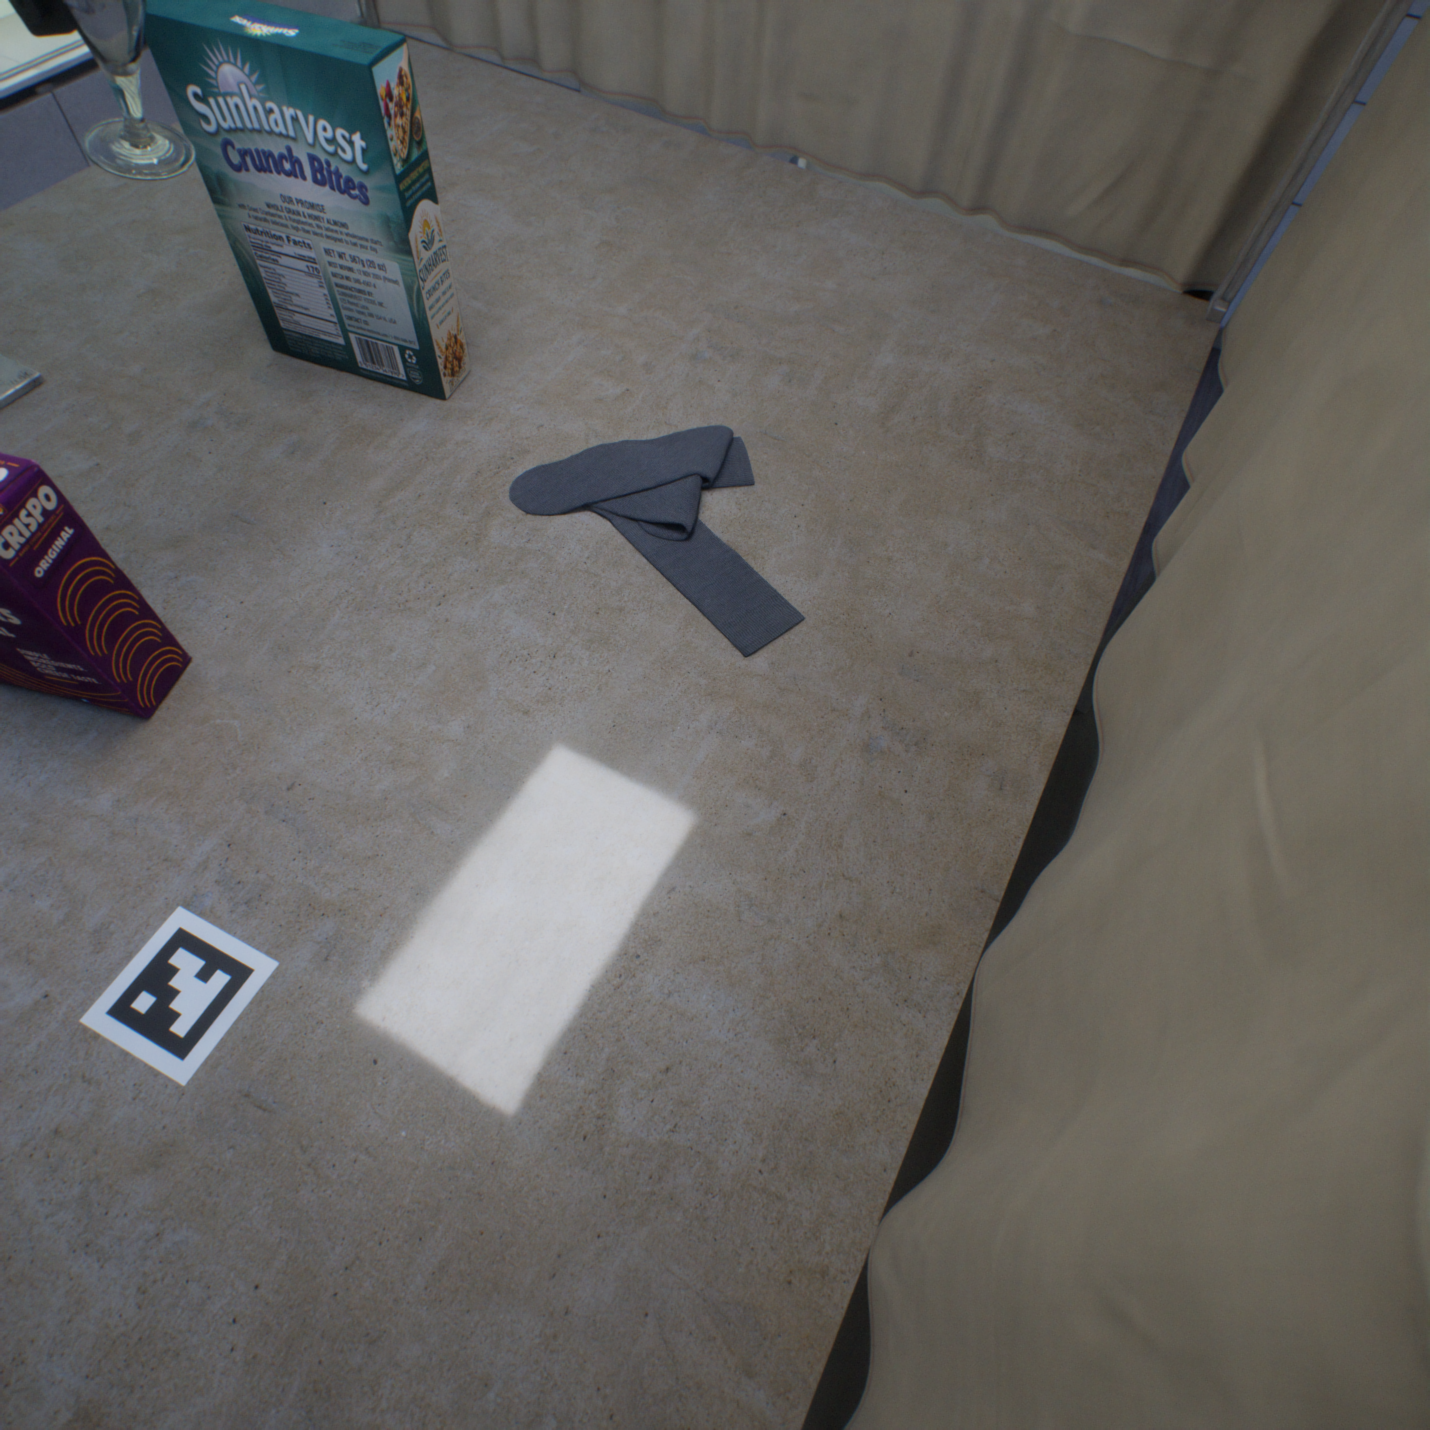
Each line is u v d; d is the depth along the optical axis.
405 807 0.654
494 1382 0.477
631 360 0.949
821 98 1.131
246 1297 0.491
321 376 0.906
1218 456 0.742
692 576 0.785
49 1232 0.501
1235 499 0.577
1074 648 0.772
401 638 0.736
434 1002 0.581
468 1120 0.545
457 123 1.199
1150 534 1.908
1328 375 0.504
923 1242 0.426
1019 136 1.066
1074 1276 0.271
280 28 0.665
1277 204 0.956
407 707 0.700
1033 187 1.084
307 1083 0.550
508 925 0.611
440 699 0.706
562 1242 0.513
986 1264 0.341
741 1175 0.537
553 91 1.264
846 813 0.673
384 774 0.668
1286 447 0.525
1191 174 1.003
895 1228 0.486
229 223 0.805
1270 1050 0.251
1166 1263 0.226
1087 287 1.074
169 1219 0.508
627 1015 0.584
